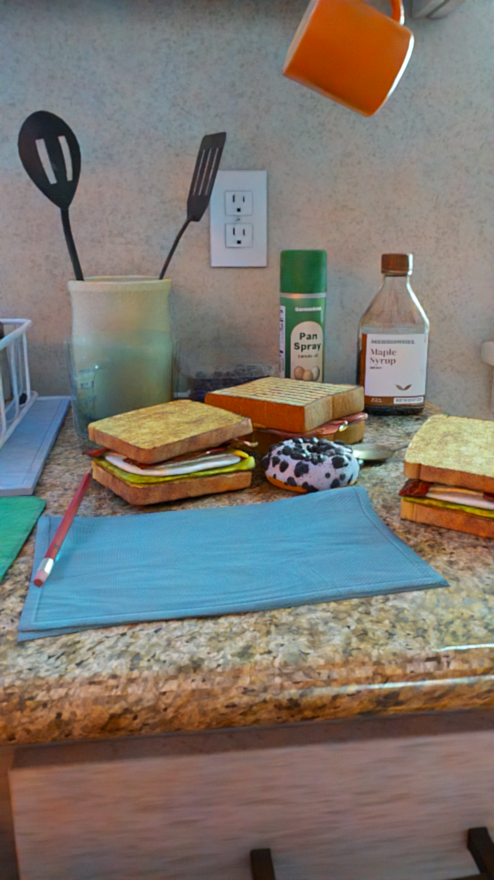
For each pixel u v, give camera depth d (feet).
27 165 2.487
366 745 1.328
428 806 1.382
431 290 3.222
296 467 1.993
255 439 2.383
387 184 3.077
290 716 1.227
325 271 2.850
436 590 1.483
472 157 3.088
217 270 3.093
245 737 1.338
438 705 1.256
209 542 1.696
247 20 2.849
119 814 1.307
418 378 2.821
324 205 3.071
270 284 3.134
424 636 1.316
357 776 1.344
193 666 1.230
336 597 1.451
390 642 1.297
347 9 2.061
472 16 2.938
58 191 2.544
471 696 1.255
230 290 3.121
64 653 1.269
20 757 1.290
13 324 2.845
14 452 2.345
